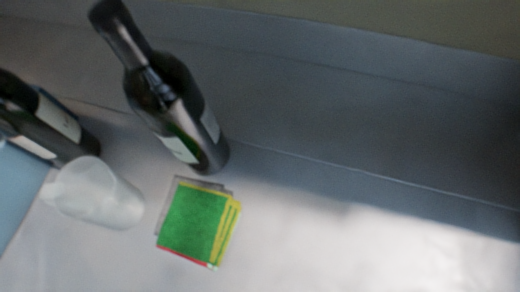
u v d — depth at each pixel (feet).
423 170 1.530
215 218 1.475
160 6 1.798
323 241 1.451
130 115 1.860
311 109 1.738
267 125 1.728
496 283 1.284
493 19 1.212
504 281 1.284
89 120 1.884
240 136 1.719
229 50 1.974
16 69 2.157
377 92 1.737
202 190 1.541
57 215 1.649
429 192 1.483
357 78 1.787
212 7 1.693
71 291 1.473
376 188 1.522
